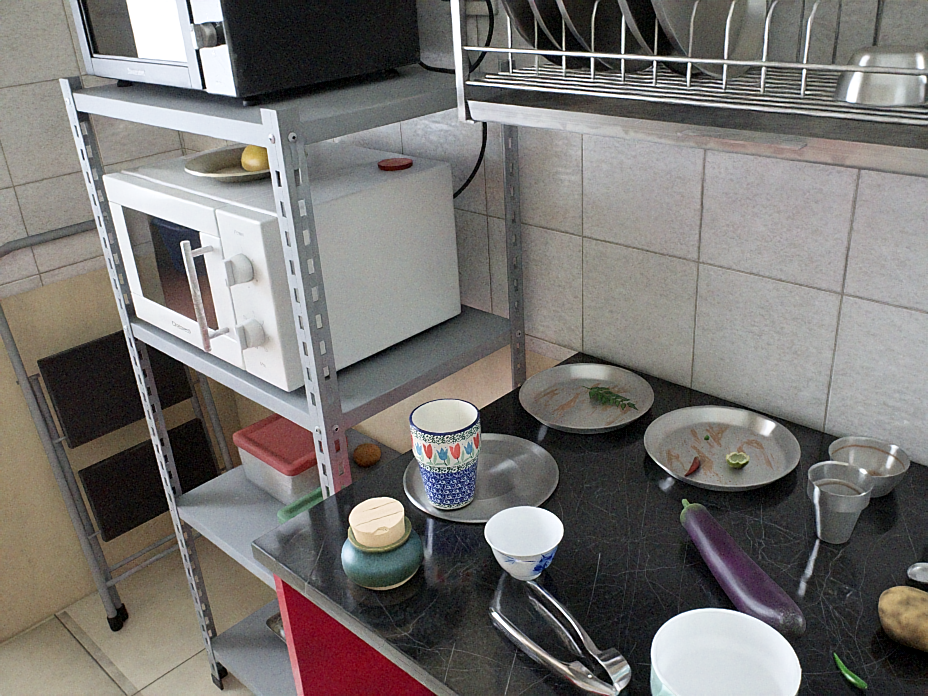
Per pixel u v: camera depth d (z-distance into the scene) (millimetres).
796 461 1063
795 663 701
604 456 1133
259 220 1128
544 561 899
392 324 1342
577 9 956
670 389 1284
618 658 785
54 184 1903
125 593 2236
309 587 942
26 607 2122
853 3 942
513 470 1115
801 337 1127
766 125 908
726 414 1187
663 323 1275
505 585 921
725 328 1204
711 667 771
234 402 2412
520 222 1361
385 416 1903
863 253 1031
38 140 1855
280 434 1736
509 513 953
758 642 751
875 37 887
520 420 1229
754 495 1038
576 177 1292
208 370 1378
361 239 1251
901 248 999
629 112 1013
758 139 776
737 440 1147
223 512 1683
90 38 1339
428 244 1353
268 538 1019
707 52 926
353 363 1306
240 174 1268
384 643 863
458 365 1348
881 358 1062
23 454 2017
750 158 1089
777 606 802
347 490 1098
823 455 1105
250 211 1169
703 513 946
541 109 945
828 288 1078
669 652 760
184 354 1422
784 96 822
